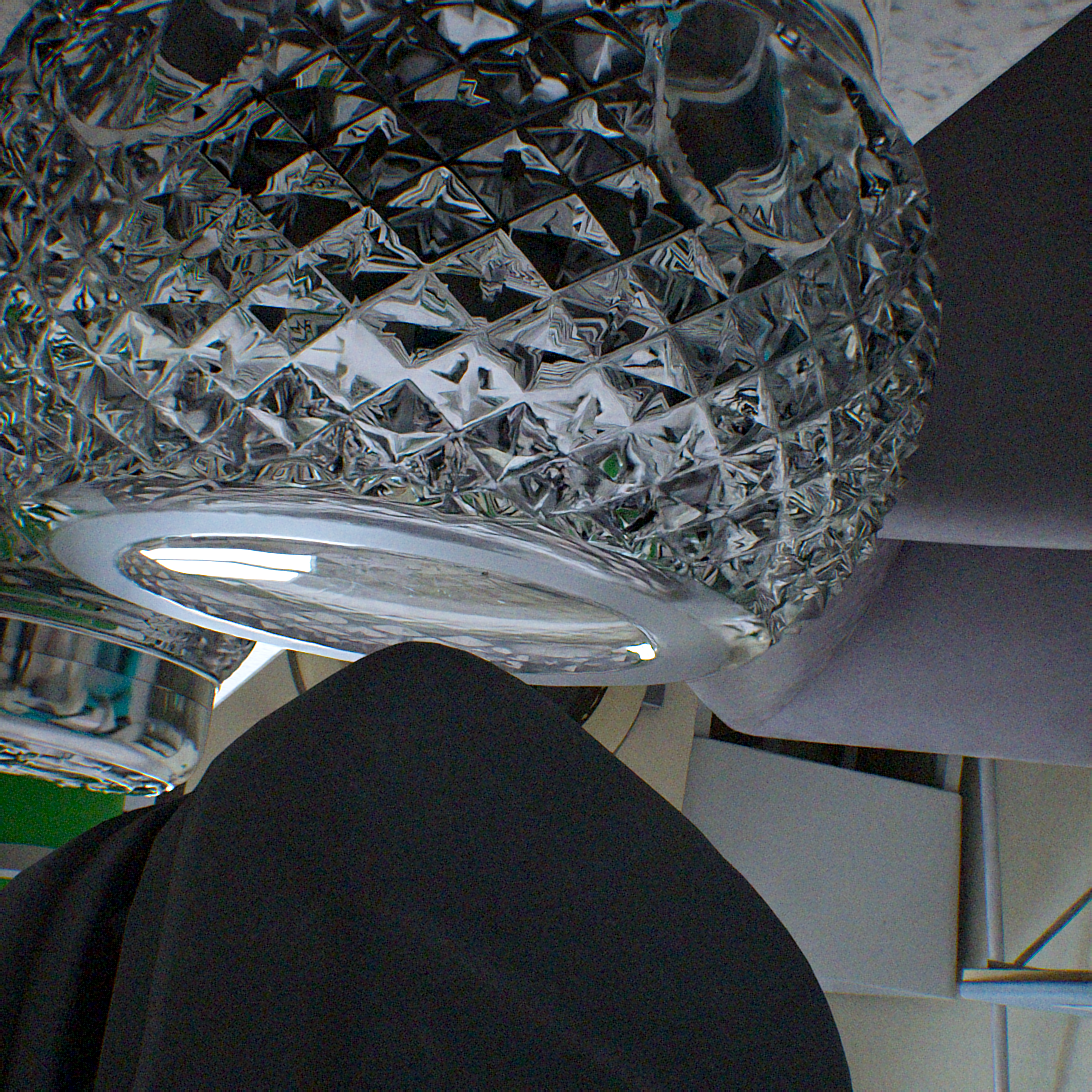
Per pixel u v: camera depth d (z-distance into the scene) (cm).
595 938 6.8
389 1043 5.1
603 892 7.1
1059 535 88.0
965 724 146.3
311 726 6.3
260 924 5.6
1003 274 91.4
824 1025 8.2
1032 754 147.1
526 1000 6.1
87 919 6.5
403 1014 5.3
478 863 6.4
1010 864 271.4
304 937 5.4
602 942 6.9
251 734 6.6
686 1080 6.8
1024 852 268.6
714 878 8.0
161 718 31.6
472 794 6.6
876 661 145.9
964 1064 268.4
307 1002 5.1
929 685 145.0
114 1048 5.8
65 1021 6.1
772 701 147.2
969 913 279.0
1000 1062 245.1
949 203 93.6
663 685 239.5
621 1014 6.7
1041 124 93.6
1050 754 146.4
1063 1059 244.4
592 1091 5.9
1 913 6.9
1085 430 87.6
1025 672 141.3
